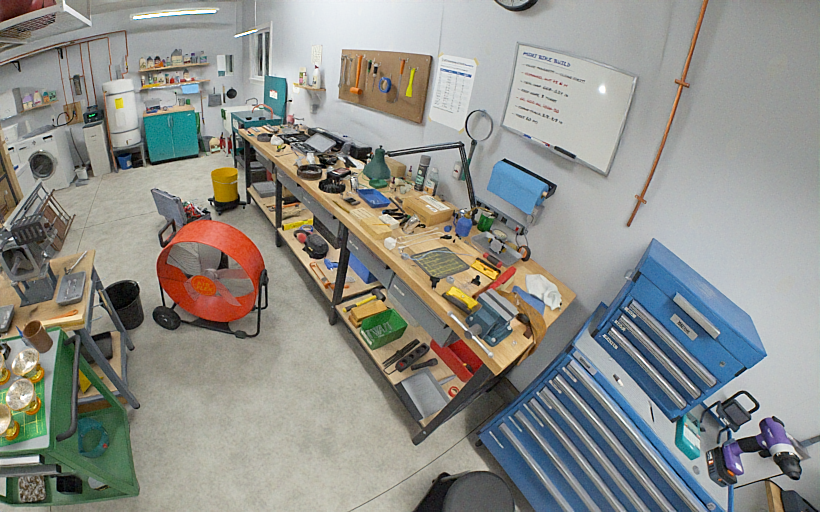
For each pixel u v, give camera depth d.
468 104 1.370
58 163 3.759
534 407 0.861
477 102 1.312
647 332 0.515
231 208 3.405
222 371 1.729
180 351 1.829
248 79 4.644
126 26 3.566
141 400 1.516
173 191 3.796
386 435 1.399
